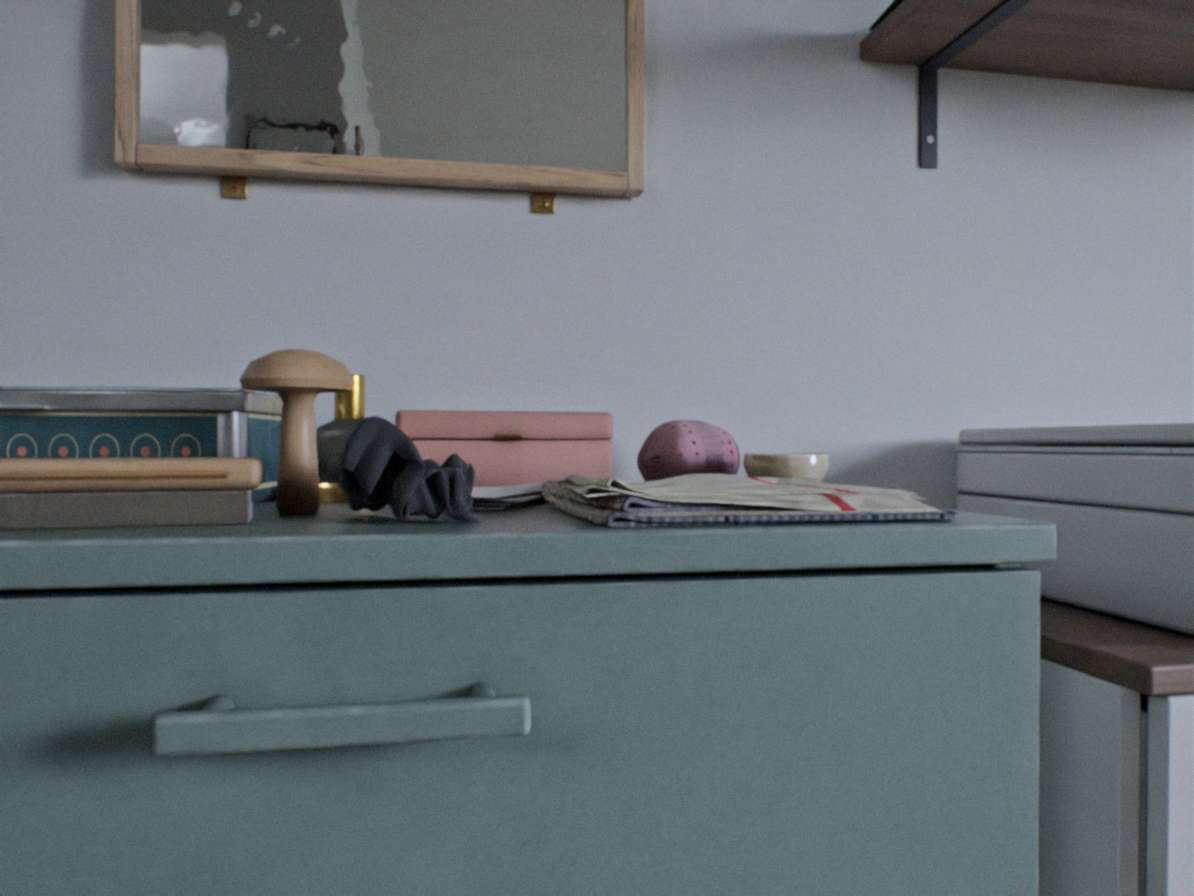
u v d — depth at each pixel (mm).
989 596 482
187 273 809
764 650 457
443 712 387
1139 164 998
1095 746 611
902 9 845
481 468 717
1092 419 988
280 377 508
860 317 934
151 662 402
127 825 400
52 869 394
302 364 515
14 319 782
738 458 790
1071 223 981
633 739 444
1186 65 938
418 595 424
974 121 958
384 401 843
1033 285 973
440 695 426
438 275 852
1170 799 574
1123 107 993
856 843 468
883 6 938
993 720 482
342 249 835
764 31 913
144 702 401
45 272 787
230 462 461
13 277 782
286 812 413
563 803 438
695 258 900
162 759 403
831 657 464
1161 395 1004
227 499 463
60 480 434
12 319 782
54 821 394
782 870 460
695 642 450
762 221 913
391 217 843
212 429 575
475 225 858
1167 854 574
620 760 443
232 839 409
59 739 395
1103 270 989
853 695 467
